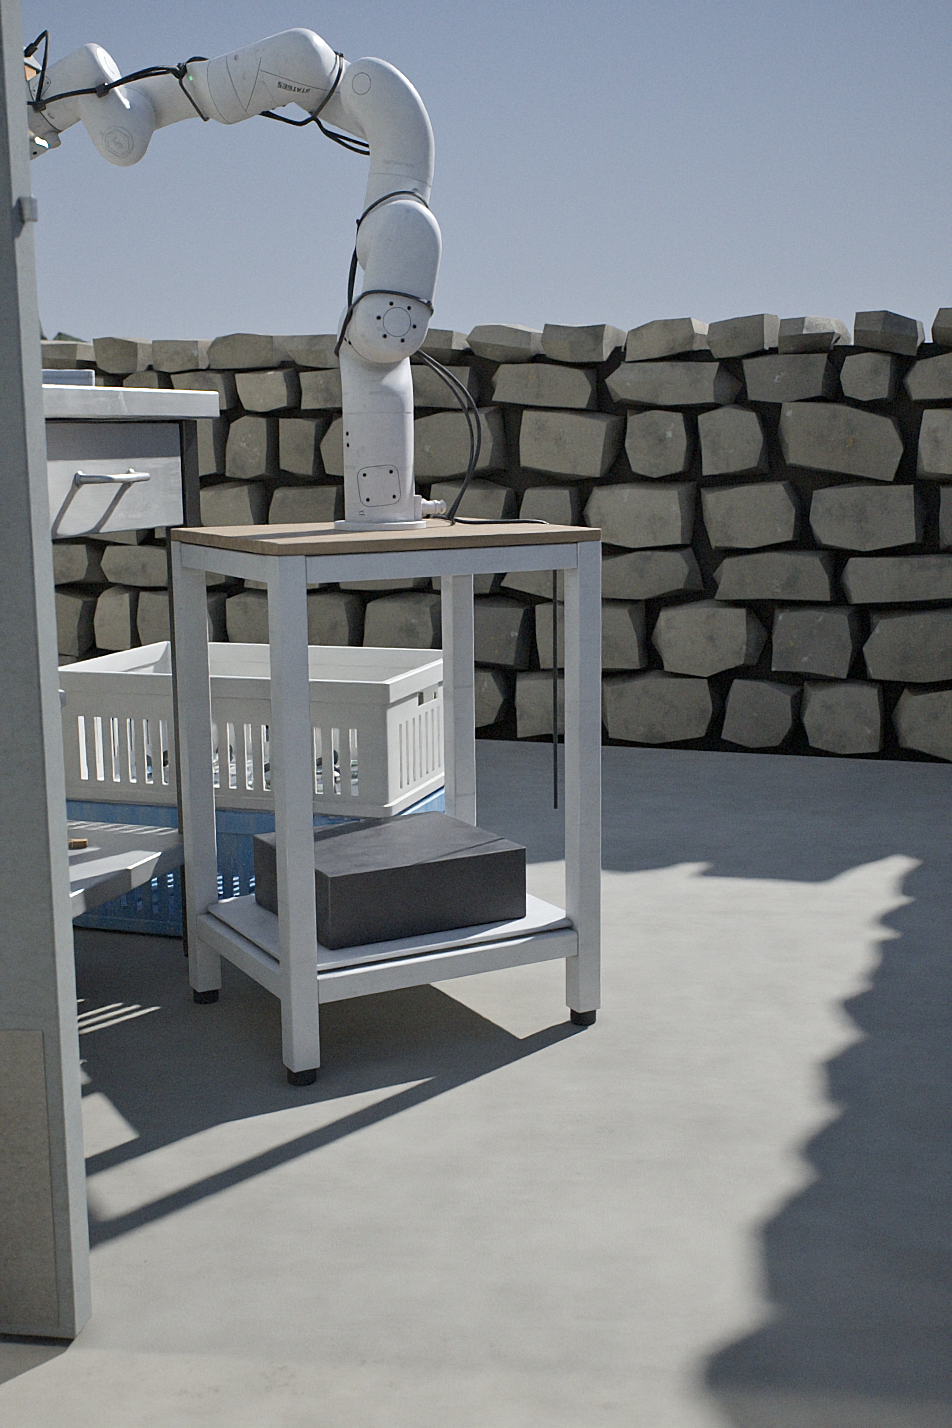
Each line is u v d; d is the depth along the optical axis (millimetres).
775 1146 1923
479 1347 1509
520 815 3596
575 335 4291
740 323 4154
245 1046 2256
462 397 4420
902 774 3976
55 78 2202
